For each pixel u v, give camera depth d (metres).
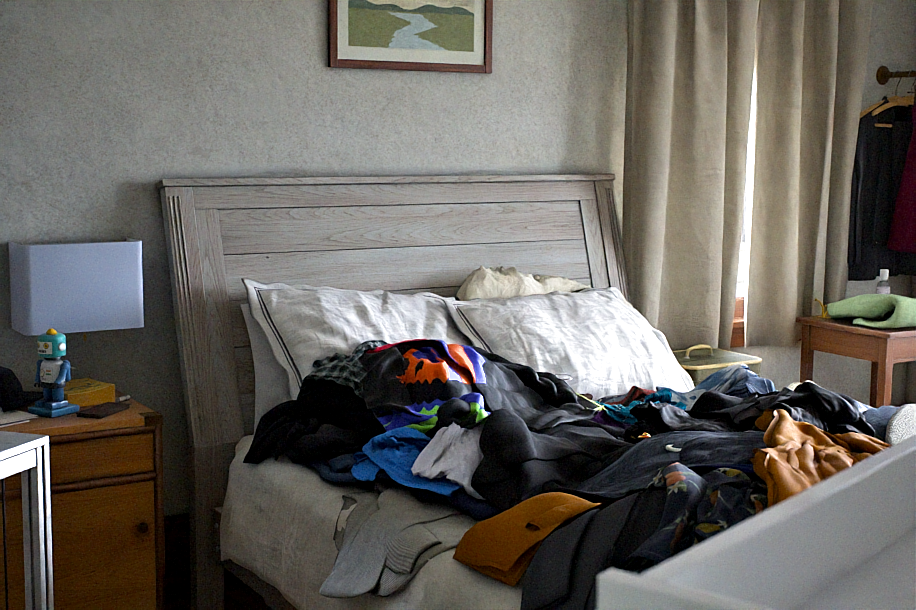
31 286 3.585
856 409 3.119
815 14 5.091
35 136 3.699
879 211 5.386
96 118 3.783
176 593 4.070
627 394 3.836
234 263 3.939
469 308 4.043
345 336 3.737
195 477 3.784
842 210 5.217
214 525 3.825
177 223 3.851
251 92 4.025
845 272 5.352
